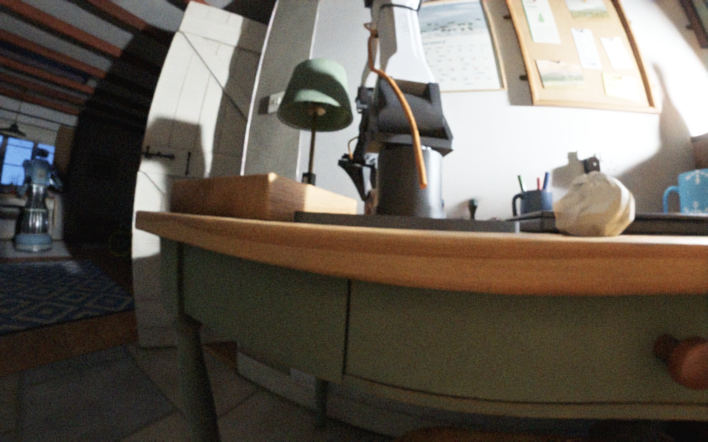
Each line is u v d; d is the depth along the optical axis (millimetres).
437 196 192
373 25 371
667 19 311
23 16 832
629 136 400
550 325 107
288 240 140
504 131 569
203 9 1023
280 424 625
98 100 2494
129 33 1446
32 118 2068
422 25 677
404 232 117
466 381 125
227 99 1174
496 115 579
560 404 95
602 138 440
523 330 115
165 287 260
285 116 651
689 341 53
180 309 248
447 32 641
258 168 915
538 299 113
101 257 2254
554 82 495
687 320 64
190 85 1037
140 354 805
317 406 633
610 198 91
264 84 956
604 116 436
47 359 505
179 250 253
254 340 198
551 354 104
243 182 223
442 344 135
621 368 80
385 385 147
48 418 312
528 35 525
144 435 416
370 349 154
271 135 902
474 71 603
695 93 290
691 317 63
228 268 217
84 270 1628
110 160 3556
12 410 272
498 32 575
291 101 525
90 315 947
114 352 741
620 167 407
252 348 199
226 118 1171
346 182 754
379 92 213
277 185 221
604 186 97
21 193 1513
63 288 1126
